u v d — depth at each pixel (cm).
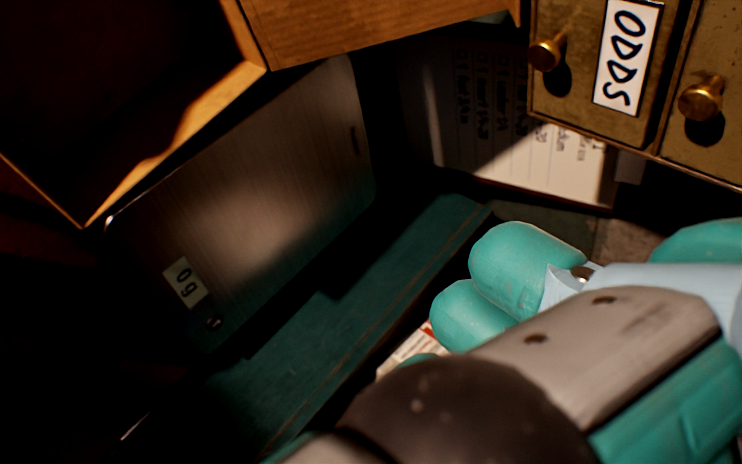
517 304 10.5
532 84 37.7
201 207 49.2
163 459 79.9
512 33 52.8
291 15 37.3
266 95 52.8
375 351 67.9
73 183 38.1
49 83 37.8
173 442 80.6
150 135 39.2
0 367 44.8
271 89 52.9
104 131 40.8
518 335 5.2
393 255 71.2
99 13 38.2
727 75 28.1
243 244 55.3
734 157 30.9
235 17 37.7
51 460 53.0
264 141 51.3
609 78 32.8
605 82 33.2
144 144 38.8
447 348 12.7
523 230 11.0
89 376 52.0
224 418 62.2
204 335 57.0
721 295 5.3
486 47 55.4
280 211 57.2
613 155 58.1
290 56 39.8
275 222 57.4
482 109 61.8
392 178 79.5
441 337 12.6
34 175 39.6
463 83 60.3
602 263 74.9
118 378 54.7
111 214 43.2
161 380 59.4
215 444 60.5
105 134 40.5
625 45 30.6
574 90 35.3
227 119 50.6
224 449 60.0
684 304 5.1
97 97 40.6
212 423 62.1
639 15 28.9
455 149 69.0
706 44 27.7
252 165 51.5
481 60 56.8
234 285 57.0
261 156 51.8
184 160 46.0
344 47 39.6
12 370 45.7
